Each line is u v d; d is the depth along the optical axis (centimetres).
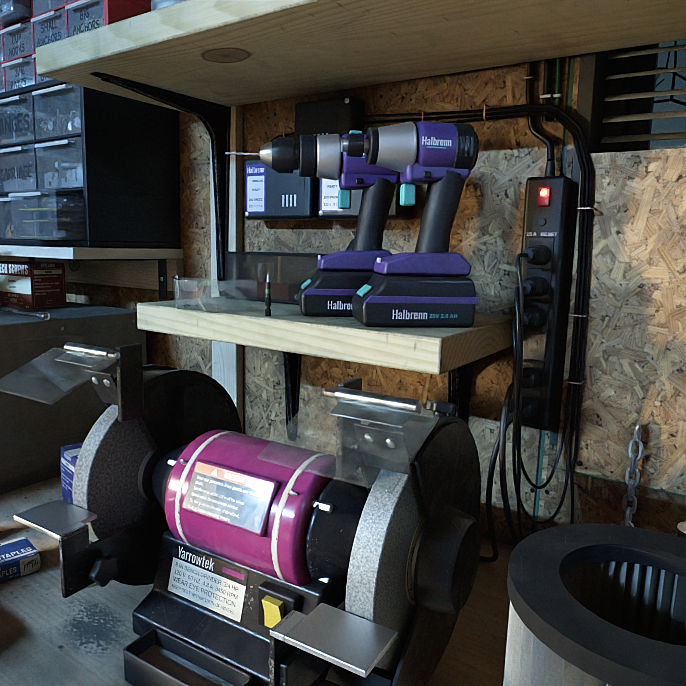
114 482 64.3
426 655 52.4
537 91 74.6
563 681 33.5
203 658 55.2
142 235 107.0
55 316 105.5
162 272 115.3
